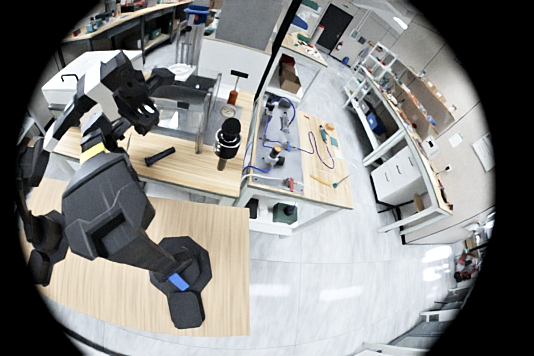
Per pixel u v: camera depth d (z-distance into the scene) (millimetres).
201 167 638
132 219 125
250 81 1385
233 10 832
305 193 707
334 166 842
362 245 1671
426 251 2093
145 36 1811
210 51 1133
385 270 1614
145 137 618
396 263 1721
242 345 933
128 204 130
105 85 185
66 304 263
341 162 889
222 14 859
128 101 261
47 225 294
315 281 1337
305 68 3607
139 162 565
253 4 788
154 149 608
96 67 170
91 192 126
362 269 1528
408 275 1699
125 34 1722
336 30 4709
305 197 699
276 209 1182
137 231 131
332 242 1572
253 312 1086
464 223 1128
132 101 268
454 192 1260
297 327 1099
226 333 422
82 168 150
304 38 1886
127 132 600
